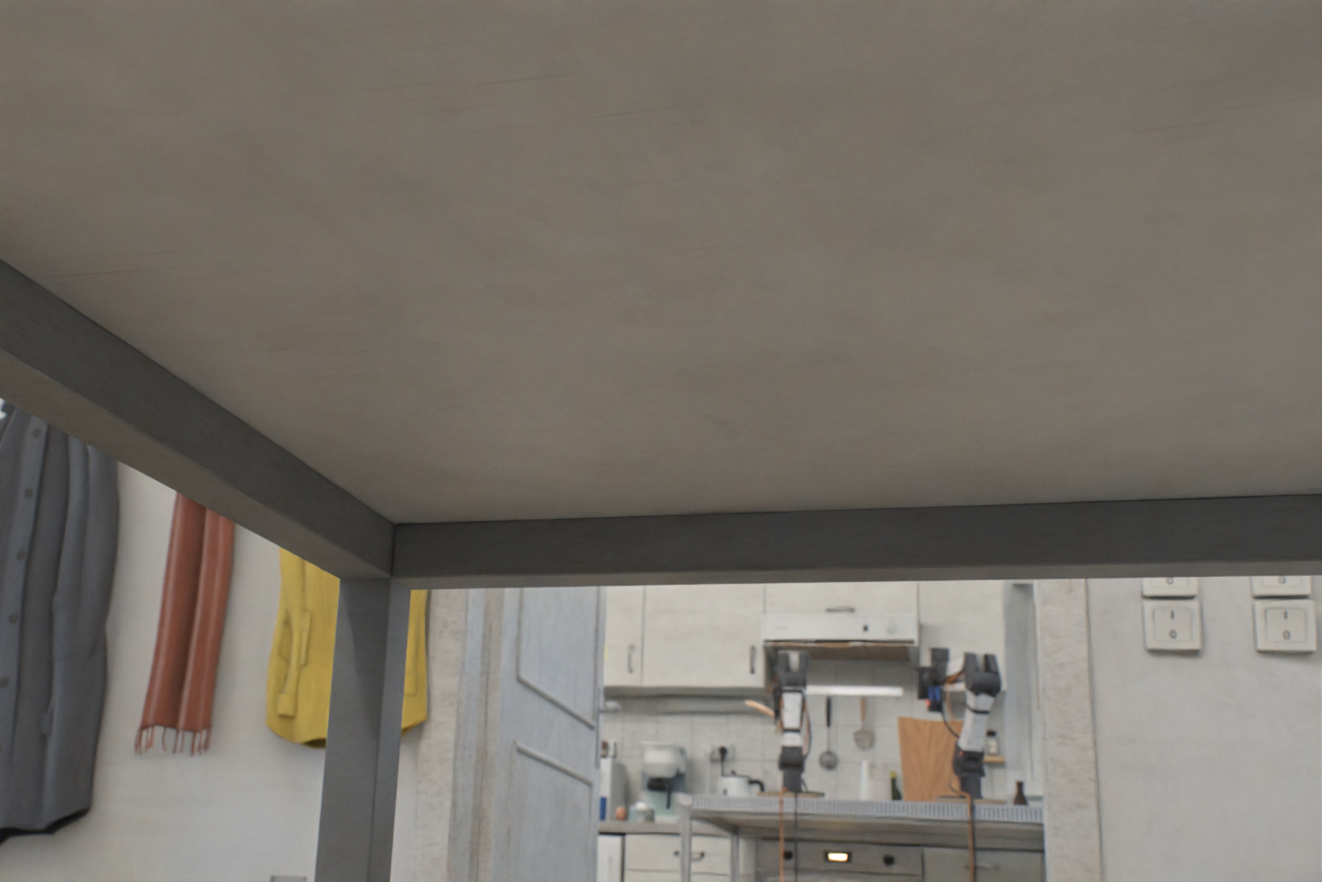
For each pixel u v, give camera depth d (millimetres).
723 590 6248
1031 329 820
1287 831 2477
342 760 1245
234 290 815
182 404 956
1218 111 608
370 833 1223
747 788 6122
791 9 548
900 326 822
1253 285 760
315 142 655
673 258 749
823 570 1173
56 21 581
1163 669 2576
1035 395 917
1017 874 5485
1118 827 2534
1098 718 2581
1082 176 659
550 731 3416
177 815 2950
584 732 3768
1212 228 703
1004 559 1134
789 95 602
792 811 4617
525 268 768
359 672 1259
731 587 6243
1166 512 1112
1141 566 1115
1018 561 1131
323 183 691
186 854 2926
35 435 3089
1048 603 2631
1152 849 2515
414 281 791
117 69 610
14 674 2976
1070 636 2609
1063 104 604
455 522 1269
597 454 1067
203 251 769
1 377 826
